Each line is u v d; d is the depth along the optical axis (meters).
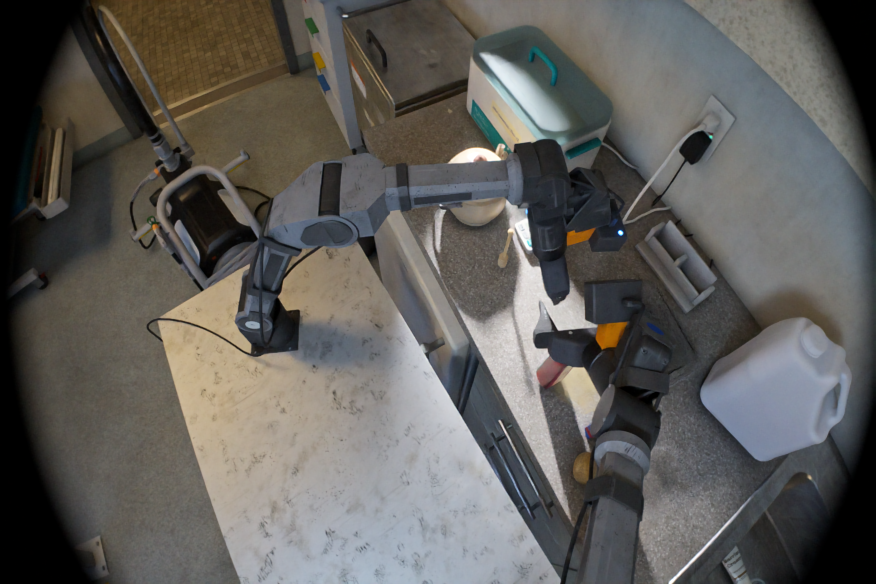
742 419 0.667
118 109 2.054
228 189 1.576
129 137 2.216
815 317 0.702
